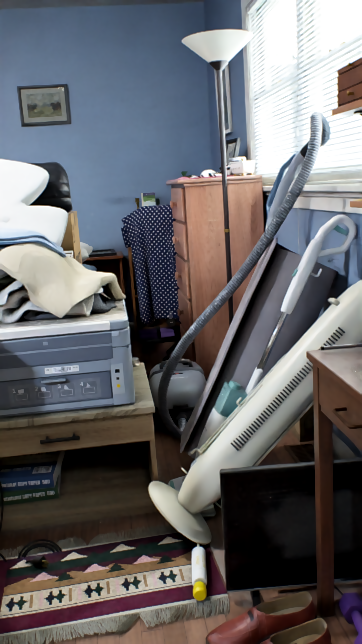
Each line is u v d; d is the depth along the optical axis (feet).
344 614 5.118
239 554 5.401
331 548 5.112
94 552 6.347
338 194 7.222
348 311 6.056
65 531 6.859
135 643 5.095
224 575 5.906
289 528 5.368
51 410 6.656
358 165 7.133
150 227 12.392
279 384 6.141
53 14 14.315
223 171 9.550
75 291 6.646
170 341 13.833
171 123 15.168
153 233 12.397
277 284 7.289
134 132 15.098
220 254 10.438
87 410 6.681
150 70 14.850
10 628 5.282
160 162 15.327
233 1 11.746
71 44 14.499
